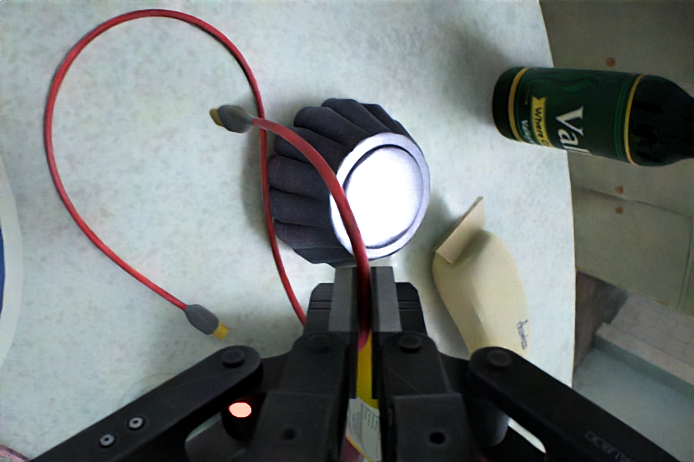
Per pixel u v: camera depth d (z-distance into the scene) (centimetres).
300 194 21.1
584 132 22.6
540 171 34.3
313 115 20.8
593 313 239.2
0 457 21.3
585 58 102.6
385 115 21.3
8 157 17.0
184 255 22.7
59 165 18.2
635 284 139.7
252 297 25.6
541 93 24.5
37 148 17.4
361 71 23.0
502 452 8.2
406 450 5.9
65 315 20.9
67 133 17.8
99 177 19.2
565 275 43.7
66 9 15.6
